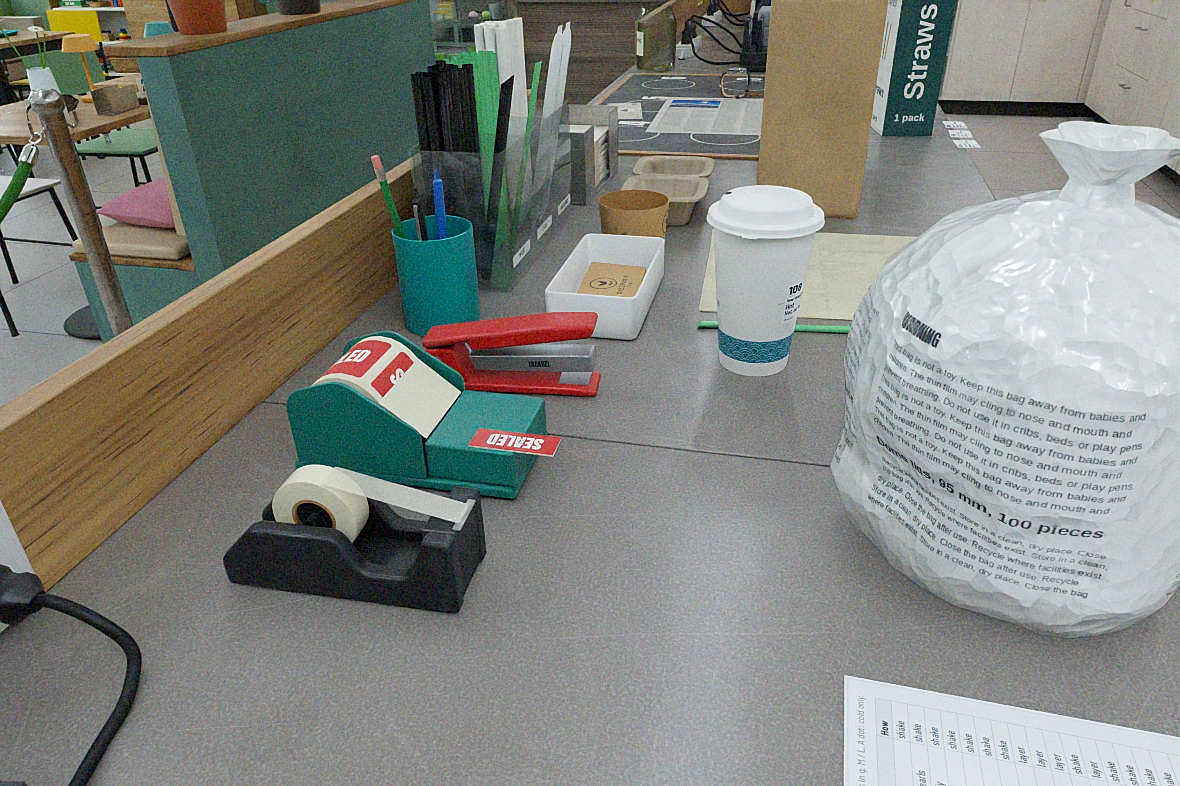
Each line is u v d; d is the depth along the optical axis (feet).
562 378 2.318
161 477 1.946
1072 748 1.297
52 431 1.637
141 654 1.517
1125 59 15.893
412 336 2.648
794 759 1.297
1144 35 15.110
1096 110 17.173
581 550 1.736
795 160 3.498
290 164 8.587
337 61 9.258
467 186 2.896
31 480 1.601
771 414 2.187
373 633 1.548
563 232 3.484
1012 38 17.797
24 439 1.577
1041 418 1.245
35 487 1.612
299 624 1.572
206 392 2.072
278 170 8.398
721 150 4.565
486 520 1.830
